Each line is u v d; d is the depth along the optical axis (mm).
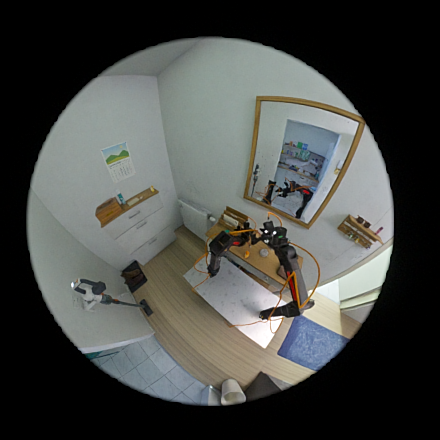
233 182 877
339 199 359
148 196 1120
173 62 331
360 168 196
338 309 685
